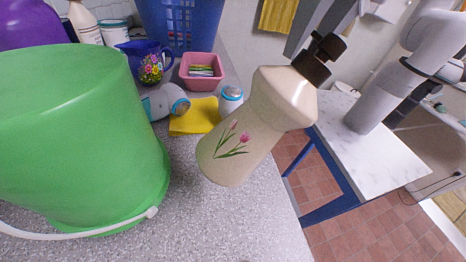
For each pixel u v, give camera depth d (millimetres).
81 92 81
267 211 236
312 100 104
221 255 181
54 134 73
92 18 351
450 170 1084
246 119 124
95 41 374
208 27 541
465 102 989
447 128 1107
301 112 97
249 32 1134
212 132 151
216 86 443
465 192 1534
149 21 473
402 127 1474
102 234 154
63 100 74
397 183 290
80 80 90
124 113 118
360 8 104
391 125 1154
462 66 714
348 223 1069
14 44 173
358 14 112
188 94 429
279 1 936
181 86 453
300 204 1143
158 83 444
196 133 328
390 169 319
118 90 108
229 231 205
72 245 150
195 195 235
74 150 86
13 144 60
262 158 142
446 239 1050
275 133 123
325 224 1045
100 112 94
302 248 201
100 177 111
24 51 106
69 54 114
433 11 224
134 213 166
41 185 81
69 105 75
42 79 83
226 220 216
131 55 344
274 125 115
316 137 391
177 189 236
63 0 366
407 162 351
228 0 937
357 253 914
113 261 151
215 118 367
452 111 1071
